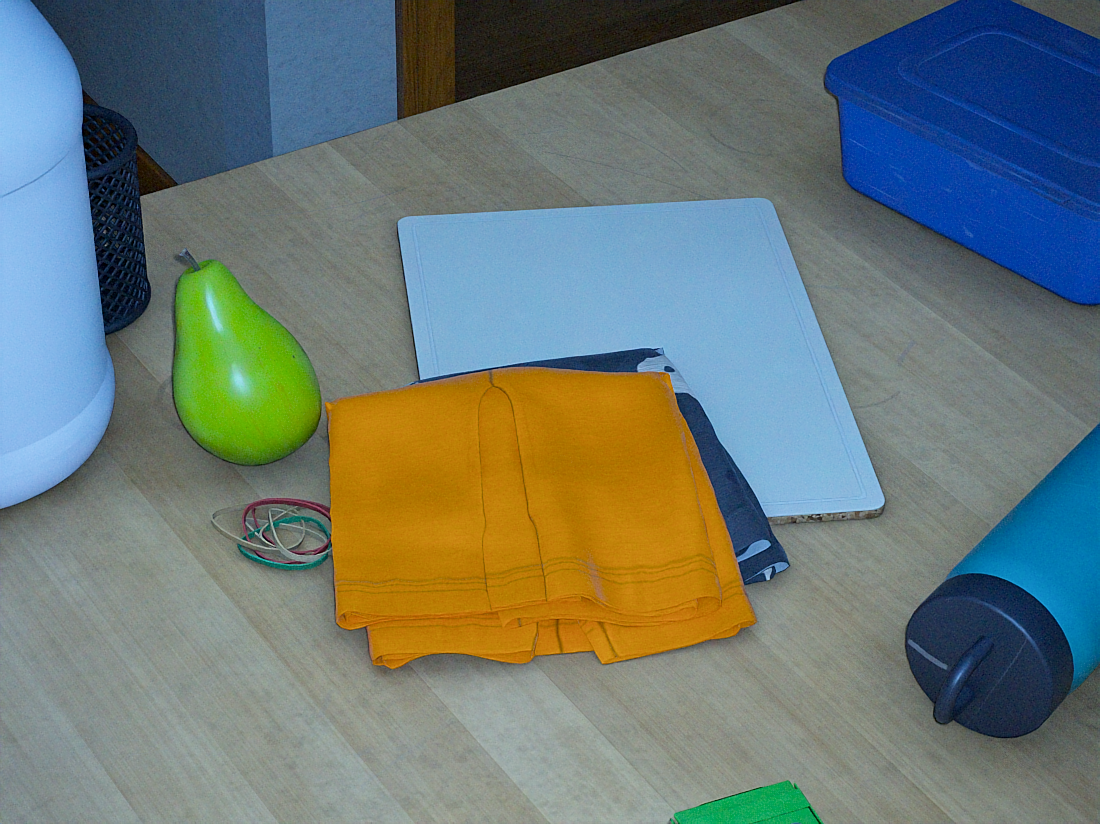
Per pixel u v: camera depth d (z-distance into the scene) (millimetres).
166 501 1232
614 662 1143
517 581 1158
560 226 1429
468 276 1386
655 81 1580
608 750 1097
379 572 1165
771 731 1108
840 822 1064
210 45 2831
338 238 1427
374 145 1511
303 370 1228
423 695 1123
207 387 1210
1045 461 1269
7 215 1132
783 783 916
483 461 1215
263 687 1126
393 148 1509
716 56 1608
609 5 3659
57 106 1138
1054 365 1337
